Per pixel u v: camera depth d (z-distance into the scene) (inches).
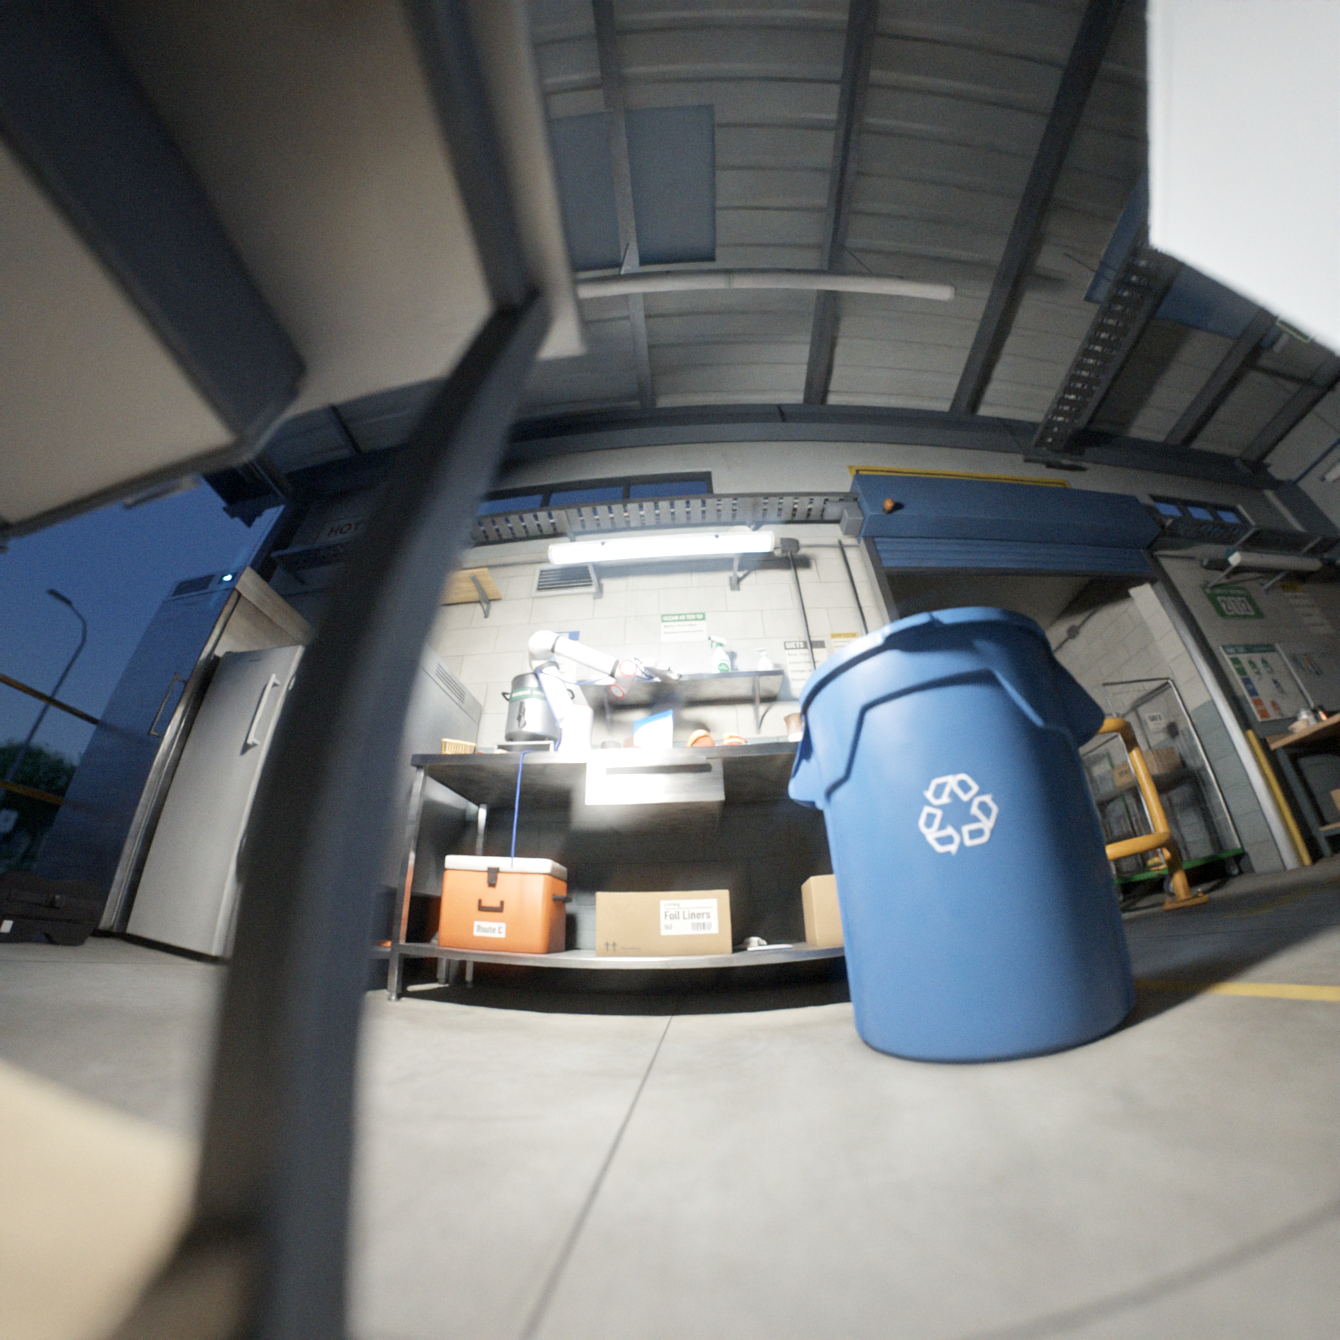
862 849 36.74
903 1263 8.96
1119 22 49.41
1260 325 94.82
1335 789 77.13
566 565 118.77
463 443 9.98
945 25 55.96
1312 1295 4.32
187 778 62.81
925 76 64.66
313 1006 4.61
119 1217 2.69
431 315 15.33
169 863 55.36
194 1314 2.20
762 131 77.77
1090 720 35.41
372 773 6.70
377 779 6.82
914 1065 26.56
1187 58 7.21
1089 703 35.94
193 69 6.82
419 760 65.57
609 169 87.42
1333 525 115.55
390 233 12.31
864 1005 33.72
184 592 81.48
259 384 13.73
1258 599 108.81
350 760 6.20
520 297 13.90
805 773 48.42
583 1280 9.12
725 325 123.34
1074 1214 9.08
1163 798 120.66
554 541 128.75
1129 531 108.69
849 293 113.26
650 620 110.04
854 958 36.86
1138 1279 6.27
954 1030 25.77
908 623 36.38
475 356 12.14
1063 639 171.72
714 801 63.99
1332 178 5.94
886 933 32.43
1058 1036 22.59
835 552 118.55
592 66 65.04
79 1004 21.82
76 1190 2.80
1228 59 6.34
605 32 57.37
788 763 70.12
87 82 5.57
